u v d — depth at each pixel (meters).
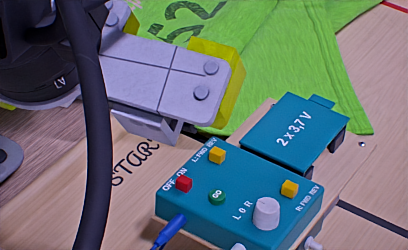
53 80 0.382
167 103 0.386
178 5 0.974
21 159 0.785
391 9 1.005
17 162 0.781
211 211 0.664
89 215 0.224
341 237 0.750
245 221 0.659
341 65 0.909
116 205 0.763
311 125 0.741
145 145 0.819
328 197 0.716
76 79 0.392
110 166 0.233
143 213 0.758
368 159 0.822
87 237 0.220
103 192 0.228
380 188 0.796
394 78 0.913
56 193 0.766
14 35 0.320
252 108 0.847
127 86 0.391
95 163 0.232
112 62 0.396
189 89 0.386
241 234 0.650
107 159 0.233
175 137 0.416
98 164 0.231
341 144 0.763
